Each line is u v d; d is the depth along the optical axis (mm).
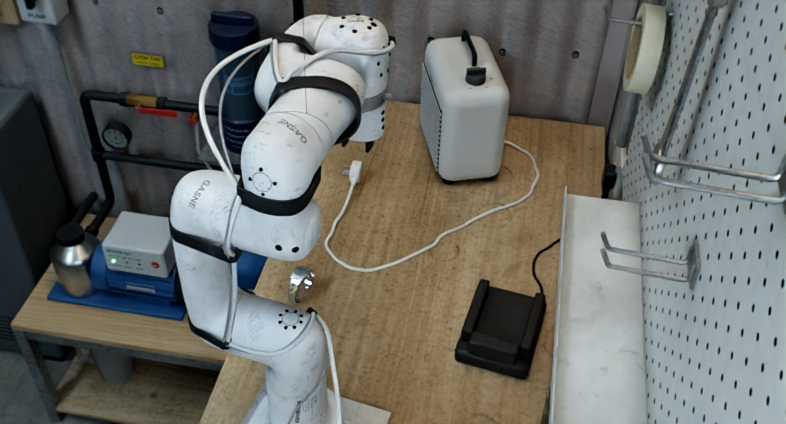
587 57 1802
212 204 946
